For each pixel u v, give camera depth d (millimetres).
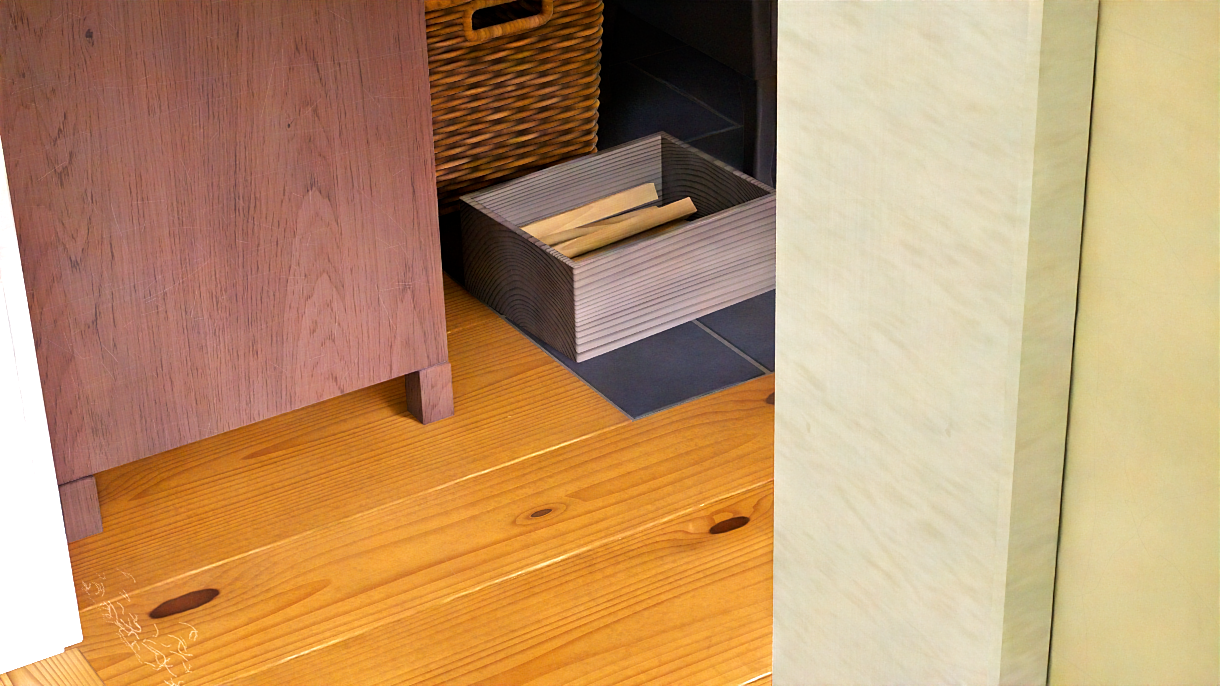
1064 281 511
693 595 2042
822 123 550
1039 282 507
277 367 2187
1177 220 484
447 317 2497
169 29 1990
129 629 2019
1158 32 473
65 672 1962
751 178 2519
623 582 2062
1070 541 545
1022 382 517
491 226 2459
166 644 1998
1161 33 472
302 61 2071
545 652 1975
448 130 2656
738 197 2539
